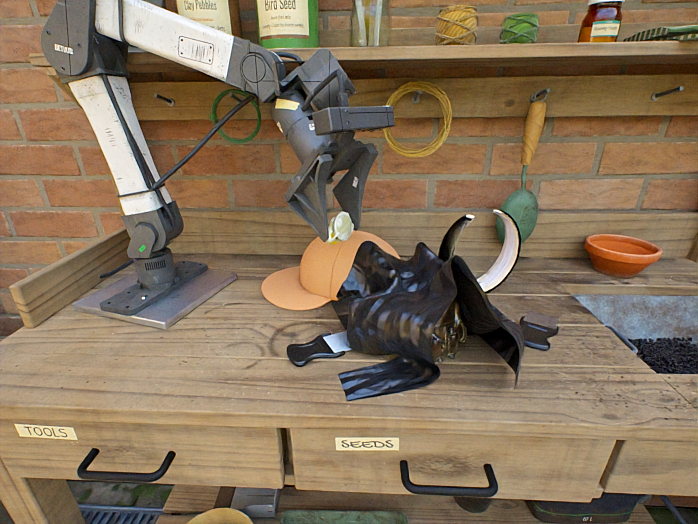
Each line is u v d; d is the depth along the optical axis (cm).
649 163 77.2
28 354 52.8
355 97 71.6
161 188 61.8
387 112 49.3
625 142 76.1
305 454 45.7
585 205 81.5
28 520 56.8
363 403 43.5
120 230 80.0
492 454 44.0
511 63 63.8
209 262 82.7
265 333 57.0
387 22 69.5
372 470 46.2
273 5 56.2
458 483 46.4
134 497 125.4
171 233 62.7
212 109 70.1
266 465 46.9
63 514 60.1
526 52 54.9
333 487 48.0
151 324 58.5
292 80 51.5
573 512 92.3
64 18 47.6
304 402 43.8
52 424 45.9
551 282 71.9
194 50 50.0
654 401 43.3
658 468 46.2
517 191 73.9
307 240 84.7
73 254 67.4
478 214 80.0
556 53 54.8
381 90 70.8
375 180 81.9
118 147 56.2
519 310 62.4
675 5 66.2
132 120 56.8
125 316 59.8
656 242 80.5
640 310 69.9
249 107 73.3
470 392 45.0
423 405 43.1
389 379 46.8
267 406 43.3
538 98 70.0
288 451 51.4
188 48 50.0
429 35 67.2
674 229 79.1
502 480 45.7
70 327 59.2
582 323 58.6
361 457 45.4
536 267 78.3
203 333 57.2
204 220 84.0
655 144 75.6
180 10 57.8
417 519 96.6
